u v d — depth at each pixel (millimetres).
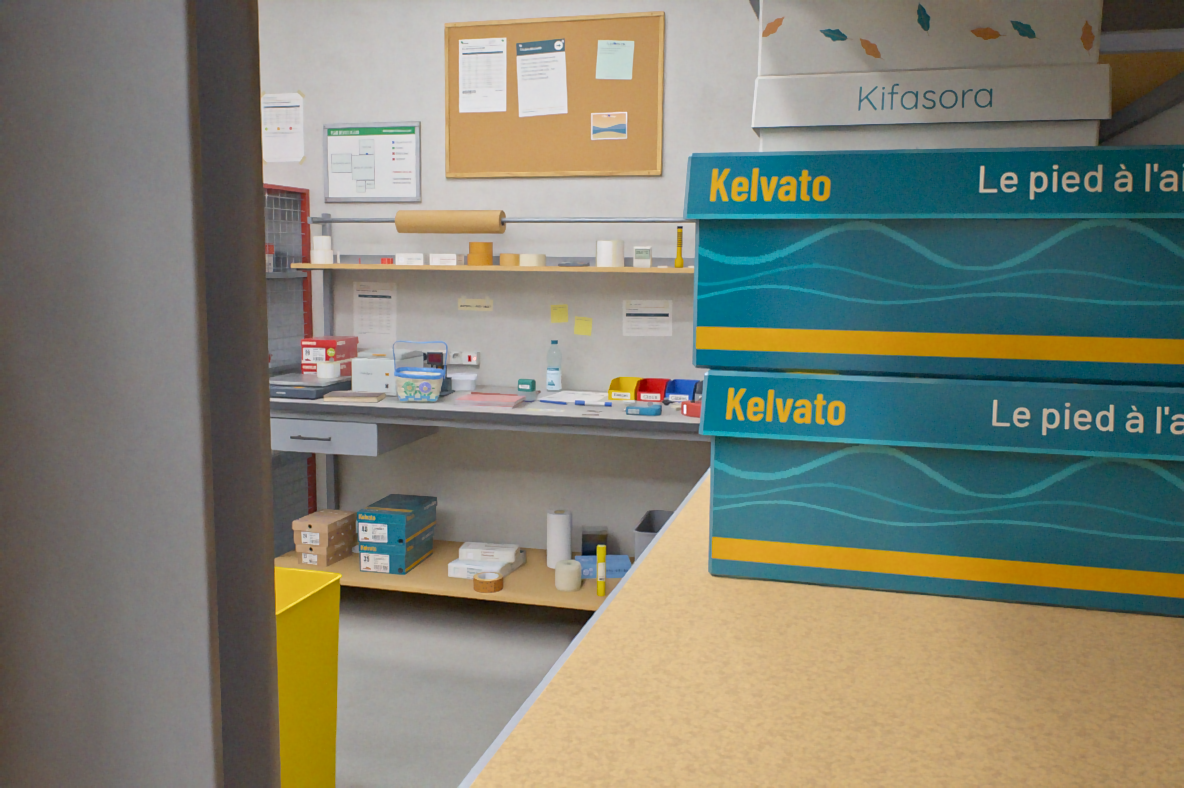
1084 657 388
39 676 127
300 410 3981
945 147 624
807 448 463
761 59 650
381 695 3452
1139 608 435
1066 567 440
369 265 4255
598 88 4215
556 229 4347
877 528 459
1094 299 428
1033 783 294
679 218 4041
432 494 4651
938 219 440
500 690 3501
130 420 119
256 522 131
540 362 4438
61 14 115
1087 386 428
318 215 4634
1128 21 942
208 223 127
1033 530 442
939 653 391
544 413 3709
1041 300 433
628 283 4293
